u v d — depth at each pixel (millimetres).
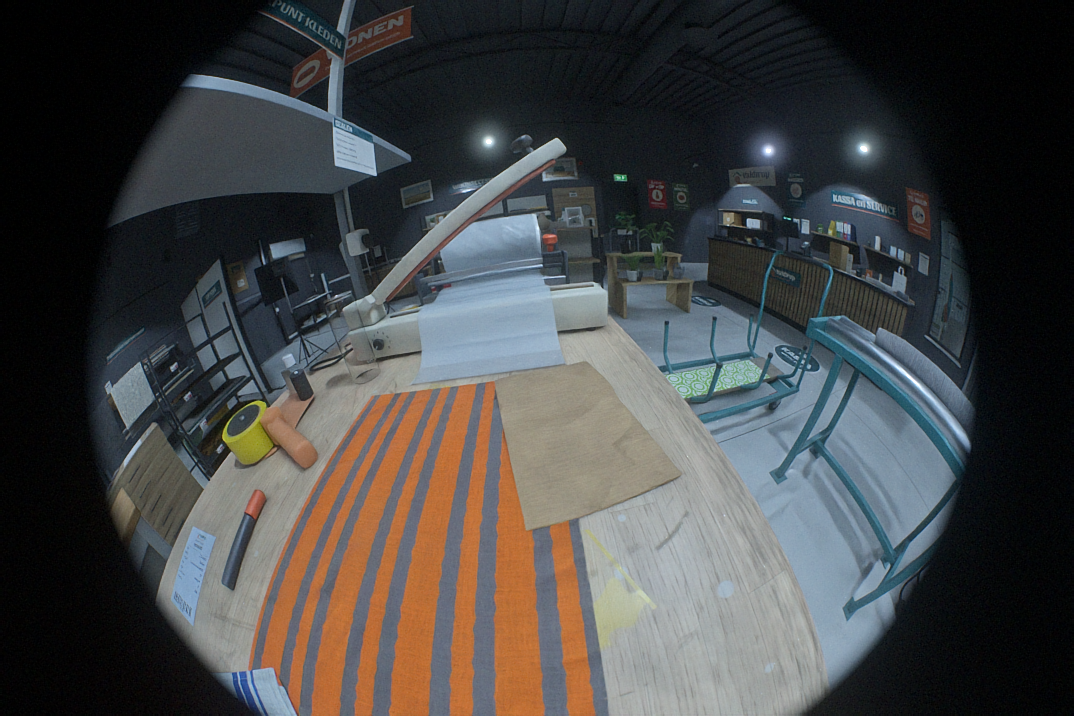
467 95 3432
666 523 150
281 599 77
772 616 54
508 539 159
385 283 424
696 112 3727
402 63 1805
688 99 3217
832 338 528
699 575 107
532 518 170
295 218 4476
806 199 2354
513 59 2381
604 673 65
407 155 521
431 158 4793
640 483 182
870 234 1146
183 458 1026
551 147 326
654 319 2752
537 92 3680
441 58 1989
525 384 319
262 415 237
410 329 442
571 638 90
